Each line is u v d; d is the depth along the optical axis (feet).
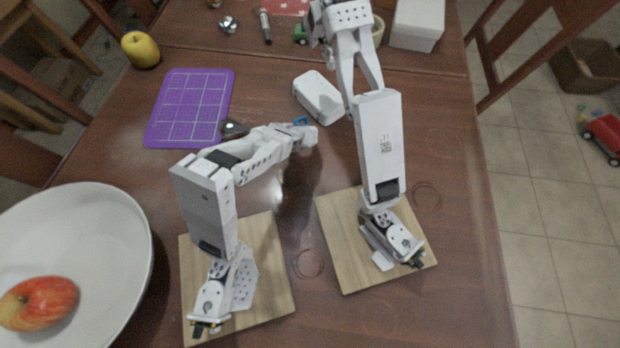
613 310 3.455
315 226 1.485
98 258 1.371
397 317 1.281
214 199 0.691
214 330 1.027
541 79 5.341
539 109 4.987
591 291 3.558
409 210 1.471
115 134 1.768
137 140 1.746
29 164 2.011
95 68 5.204
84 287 1.308
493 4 2.858
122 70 5.441
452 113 1.853
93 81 5.284
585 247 3.823
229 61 2.088
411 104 1.890
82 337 1.179
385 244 1.231
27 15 4.009
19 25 3.926
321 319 1.277
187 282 1.301
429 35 1.979
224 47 2.162
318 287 1.341
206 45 2.173
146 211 1.523
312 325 1.265
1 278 1.251
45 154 2.105
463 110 1.866
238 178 0.755
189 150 1.712
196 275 1.315
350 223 1.437
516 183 4.286
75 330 1.211
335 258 1.353
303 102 1.823
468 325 1.266
